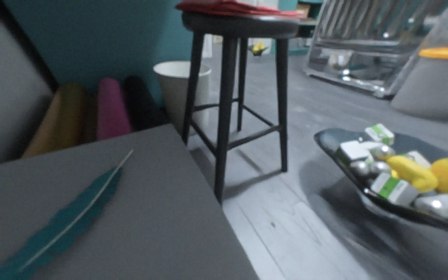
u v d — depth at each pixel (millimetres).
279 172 606
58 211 191
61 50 596
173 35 743
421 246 453
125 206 194
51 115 424
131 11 639
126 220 181
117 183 218
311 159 677
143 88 589
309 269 383
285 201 510
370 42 1286
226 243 166
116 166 242
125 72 706
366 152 479
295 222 461
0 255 164
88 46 620
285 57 417
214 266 152
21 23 543
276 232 436
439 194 439
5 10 591
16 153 392
